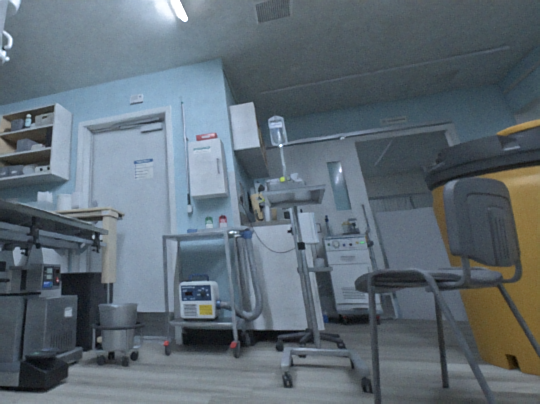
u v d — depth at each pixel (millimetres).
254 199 3533
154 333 3161
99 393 1709
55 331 2157
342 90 4465
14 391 1775
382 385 1704
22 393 1740
